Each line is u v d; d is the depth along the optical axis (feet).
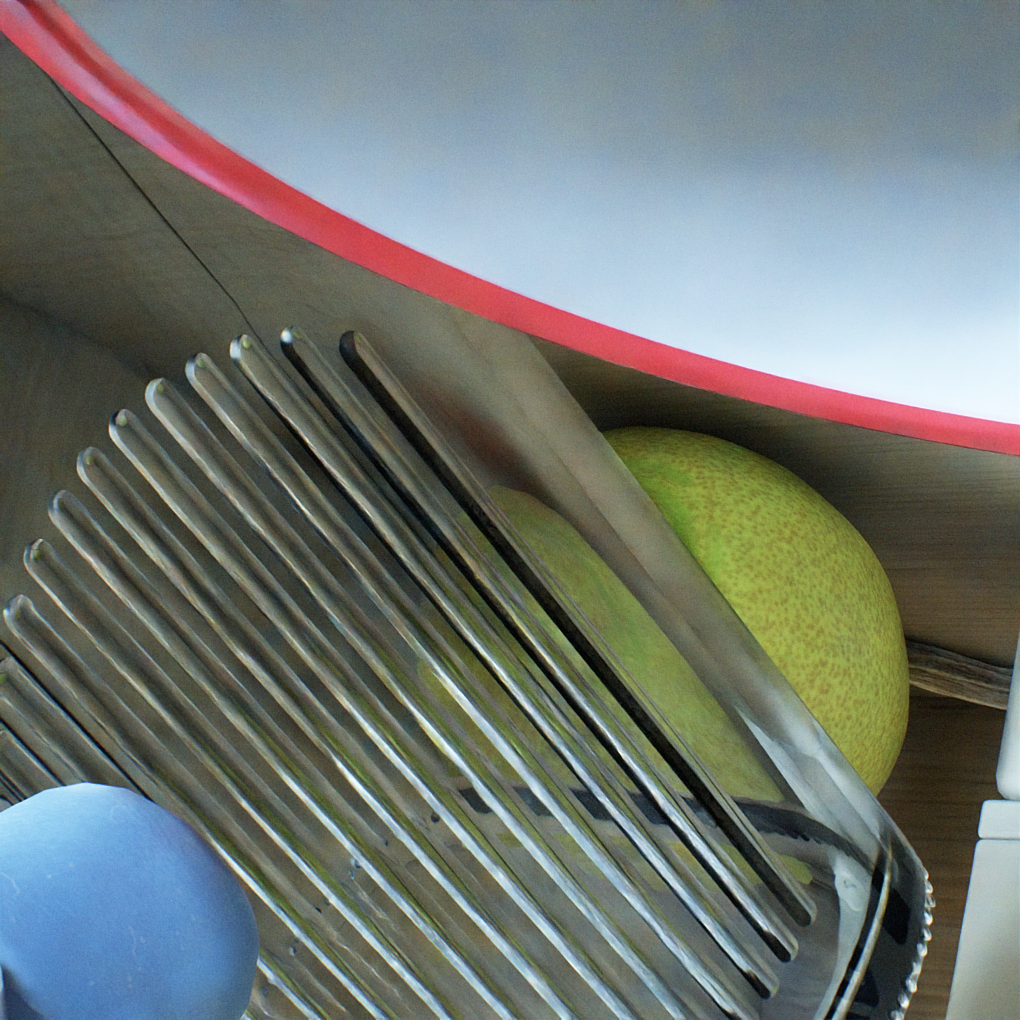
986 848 1.444
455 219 0.404
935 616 1.752
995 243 0.427
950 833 1.911
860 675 1.410
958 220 0.428
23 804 0.572
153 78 0.364
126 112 0.366
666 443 1.430
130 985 0.543
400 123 0.400
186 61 0.369
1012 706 1.467
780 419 1.443
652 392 1.444
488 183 0.408
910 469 1.478
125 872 0.555
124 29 0.357
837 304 0.423
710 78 0.428
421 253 0.401
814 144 0.430
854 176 0.429
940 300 0.424
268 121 0.383
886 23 0.436
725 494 1.400
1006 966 1.409
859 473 1.503
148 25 0.362
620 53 0.423
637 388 1.442
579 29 0.420
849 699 1.404
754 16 0.432
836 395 0.420
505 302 0.409
